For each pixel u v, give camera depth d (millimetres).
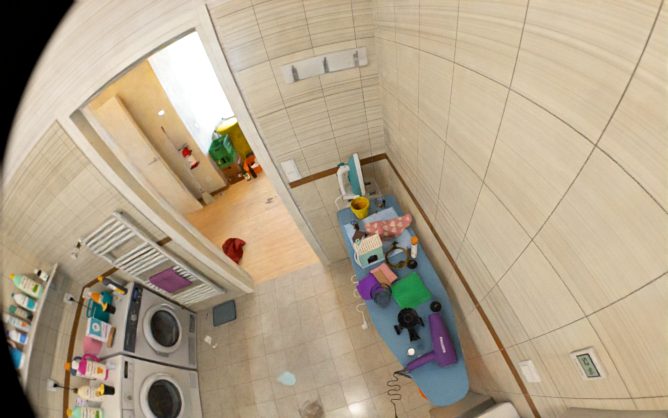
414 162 971
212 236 2396
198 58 2202
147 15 300
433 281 1025
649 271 210
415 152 916
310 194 1407
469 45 376
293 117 972
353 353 1668
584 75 207
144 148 1652
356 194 1339
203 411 1286
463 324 1084
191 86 2058
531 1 204
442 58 480
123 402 635
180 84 1791
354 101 1036
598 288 308
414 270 1060
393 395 1480
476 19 318
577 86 225
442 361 762
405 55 642
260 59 688
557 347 447
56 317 517
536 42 244
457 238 830
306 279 2046
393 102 926
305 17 626
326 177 1356
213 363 1551
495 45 318
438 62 503
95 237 690
